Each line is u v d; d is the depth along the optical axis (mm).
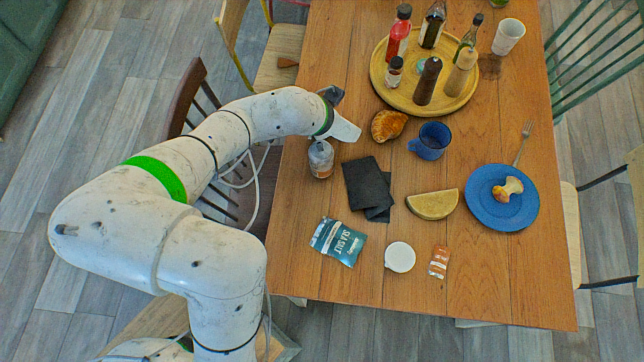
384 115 1114
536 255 1007
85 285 1712
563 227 1036
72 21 2329
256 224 1346
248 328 547
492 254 1009
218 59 2204
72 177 1920
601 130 1998
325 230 1020
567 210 1360
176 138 699
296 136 1154
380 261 1004
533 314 950
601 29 2265
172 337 975
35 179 1918
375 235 1032
